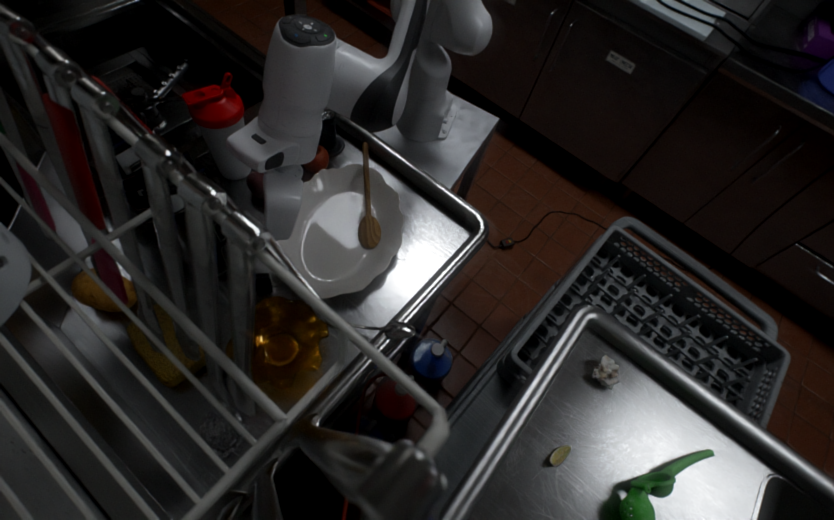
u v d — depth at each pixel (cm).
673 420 85.1
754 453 84.3
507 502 73.2
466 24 95.4
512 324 188.9
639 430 83.0
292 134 57.9
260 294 85.1
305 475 148.0
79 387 56.5
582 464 78.2
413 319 84.1
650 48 168.3
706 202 199.1
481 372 126.8
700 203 201.2
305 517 141.9
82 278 74.0
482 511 72.0
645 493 72.4
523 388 81.1
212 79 134.9
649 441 82.3
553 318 105.1
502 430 75.9
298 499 144.1
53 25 114.4
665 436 83.2
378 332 84.9
